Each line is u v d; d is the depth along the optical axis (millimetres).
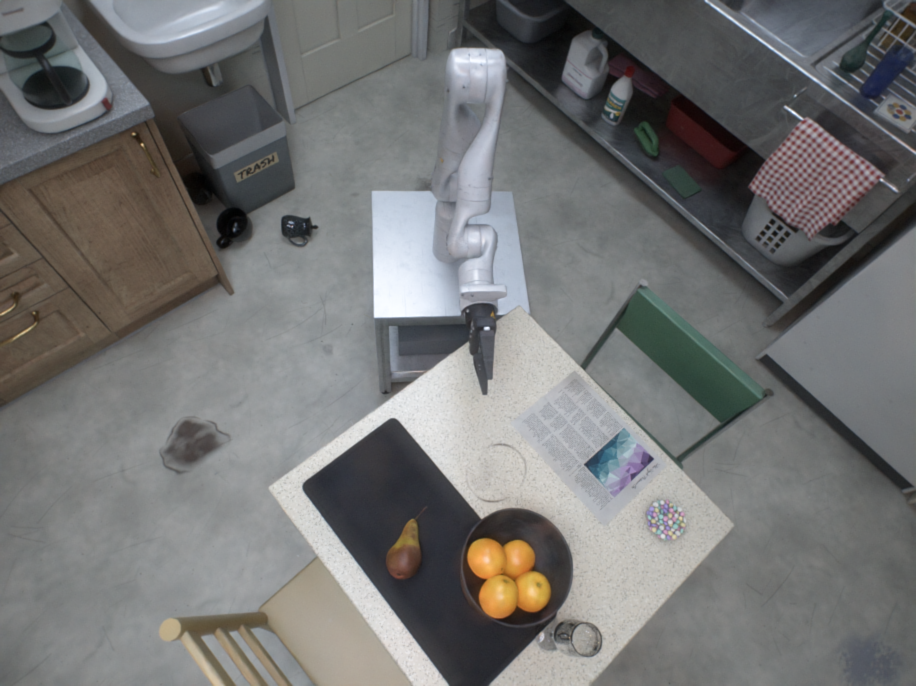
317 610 1415
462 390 1383
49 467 1923
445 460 1307
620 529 1281
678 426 2213
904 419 1967
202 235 1932
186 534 1878
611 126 2574
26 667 1684
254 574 1848
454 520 1251
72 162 1460
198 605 1796
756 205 2228
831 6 2076
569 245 2524
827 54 1798
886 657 1934
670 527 1281
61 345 1876
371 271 2368
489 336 1101
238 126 2346
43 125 1339
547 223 2563
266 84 2408
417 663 1131
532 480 1308
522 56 2710
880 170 1745
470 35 2998
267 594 1828
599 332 2354
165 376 2094
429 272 1732
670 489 1331
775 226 2205
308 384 2136
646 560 1258
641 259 2531
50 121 1336
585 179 2694
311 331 2227
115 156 1532
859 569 2050
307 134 2642
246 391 2101
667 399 2257
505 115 2817
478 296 1138
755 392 1345
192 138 2120
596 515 1288
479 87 1078
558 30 2815
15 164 1332
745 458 2185
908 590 2036
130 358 2110
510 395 1390
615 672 1833
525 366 1427
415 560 1149
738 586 1983
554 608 1028
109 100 1408
